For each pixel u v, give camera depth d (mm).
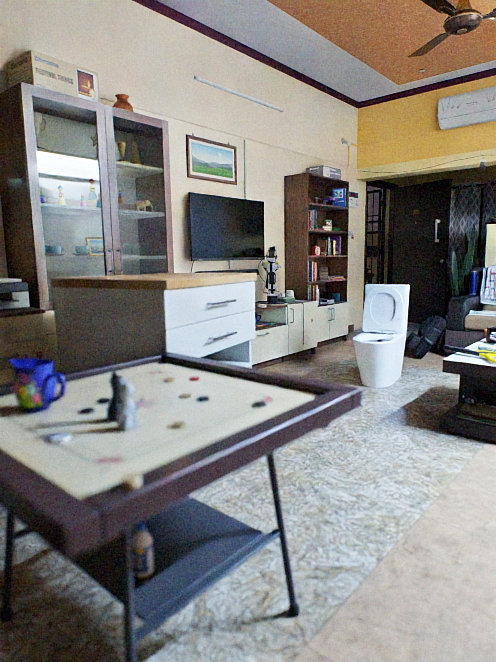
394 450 2420
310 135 5124
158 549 1195
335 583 1444
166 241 3278
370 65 4660
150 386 1397
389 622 1287
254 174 4501
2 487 762
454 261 5172
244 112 4301
